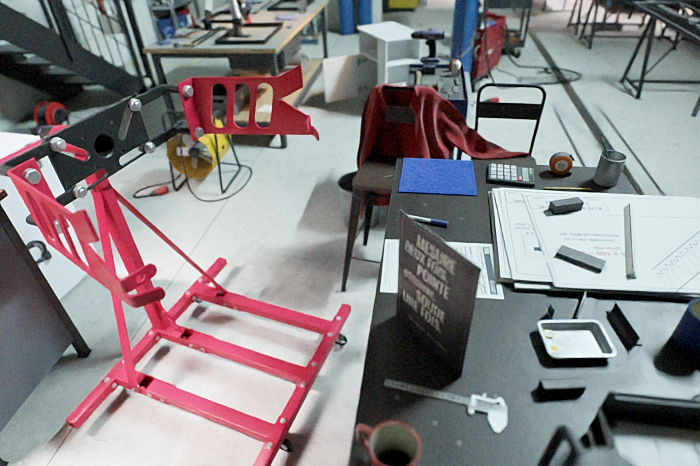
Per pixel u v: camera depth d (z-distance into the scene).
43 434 1.834
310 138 4.010
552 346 0.940
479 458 0.766
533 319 1.009
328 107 4.585
